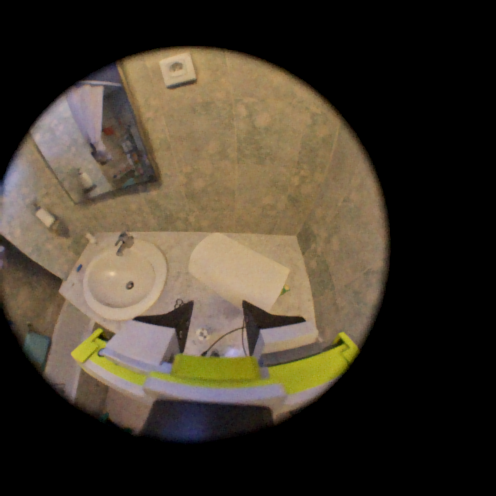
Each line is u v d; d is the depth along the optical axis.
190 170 0.395
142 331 0.067
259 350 0.054
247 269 0.353
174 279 0.512
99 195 0.511
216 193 0.450
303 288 0.362
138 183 0.435
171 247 0.624
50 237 0.520
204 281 0.434
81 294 0.541
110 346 0.051
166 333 0.066
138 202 0.560
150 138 0.315
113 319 0.429
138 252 0.641
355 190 0.143
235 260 0.381
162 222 0.646
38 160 0.332
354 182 0.140
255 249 0.520
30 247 0.389
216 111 0.225
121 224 0.731
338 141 0.144
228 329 0.354
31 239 0.394
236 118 0.229
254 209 0.465
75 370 0.731
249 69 0.107
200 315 0.403
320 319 0.254
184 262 0.555
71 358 0.782
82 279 0.609
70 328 0.924
